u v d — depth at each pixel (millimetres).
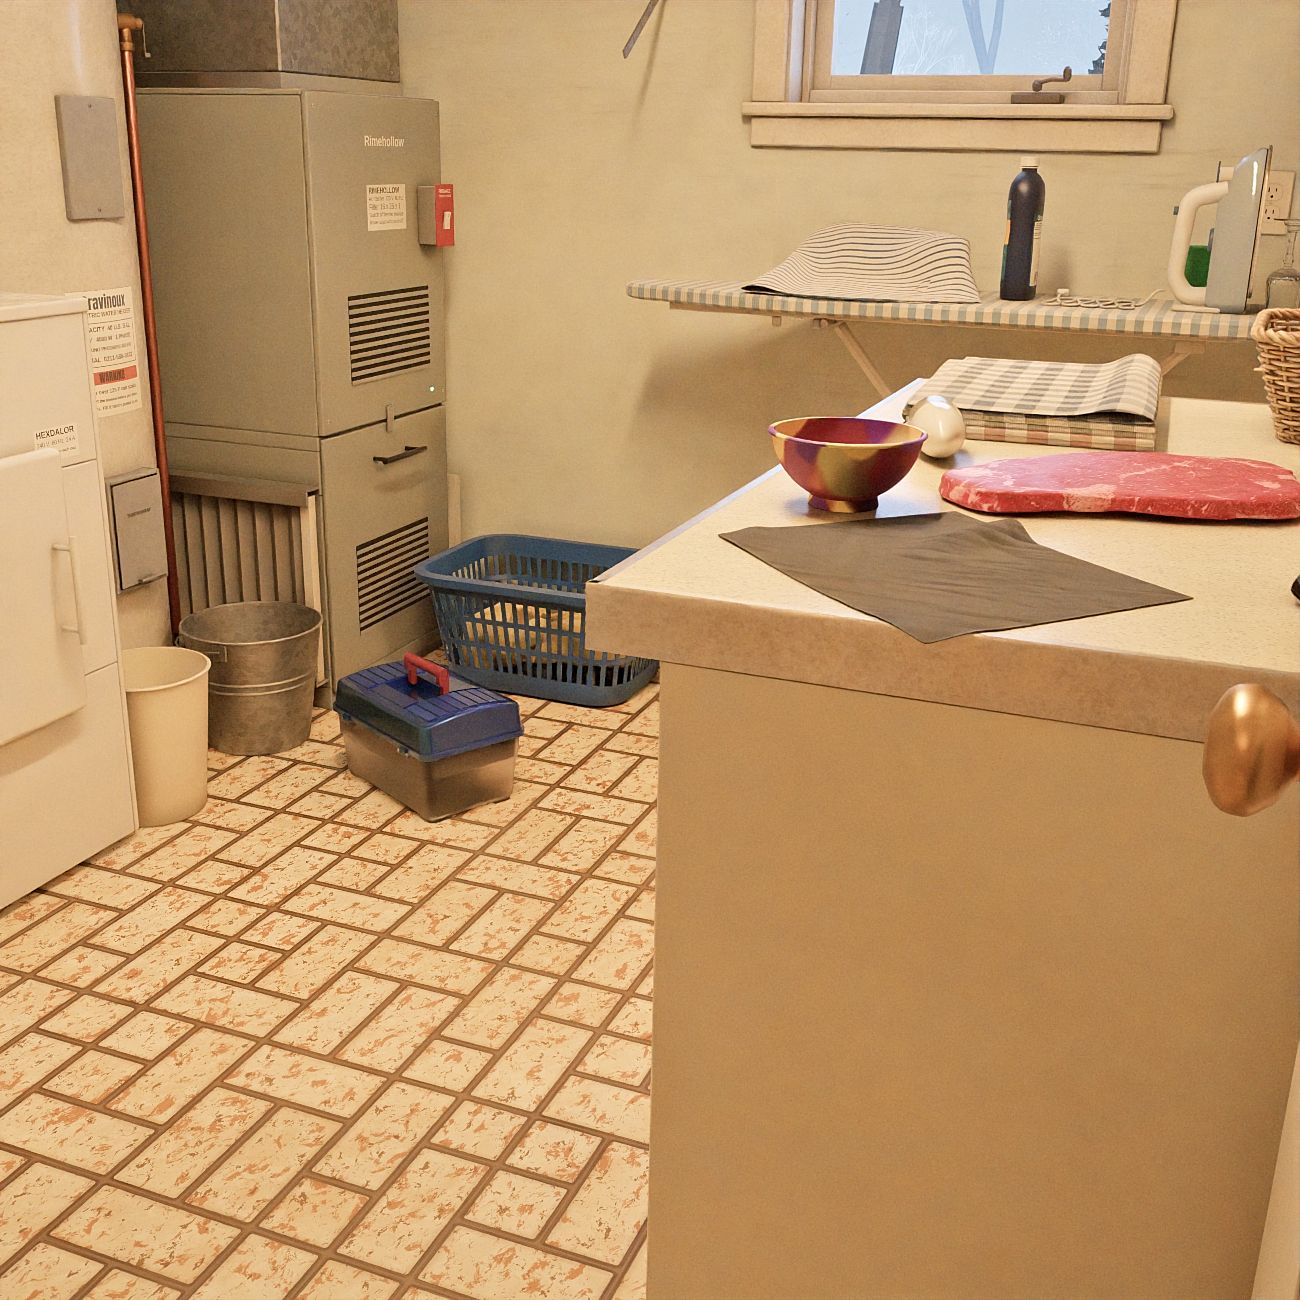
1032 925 782
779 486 1074
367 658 3203
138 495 2673
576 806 2684
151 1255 1579
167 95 2837
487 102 3254
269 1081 1877
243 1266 1566
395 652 3303
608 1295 1537
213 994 2067
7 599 2128
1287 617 786
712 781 830
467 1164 1731
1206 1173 785
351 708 2709
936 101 2991
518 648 3161
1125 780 740
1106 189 2830
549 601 3049
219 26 2788
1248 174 2496
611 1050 1956
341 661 3106
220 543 3079
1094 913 766
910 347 3059
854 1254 887
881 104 2915
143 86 2885
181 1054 1929
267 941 2208
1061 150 2830
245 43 2777
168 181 2892
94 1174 1702
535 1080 1890
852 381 3126
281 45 2759
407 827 2588
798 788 811
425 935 2233
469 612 3170
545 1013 2037
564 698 3173
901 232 2839
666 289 2863
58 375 2203
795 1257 905
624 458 3379
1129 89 2751
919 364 3062
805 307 2679
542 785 2770
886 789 791
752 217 3105
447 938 2226
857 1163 868
